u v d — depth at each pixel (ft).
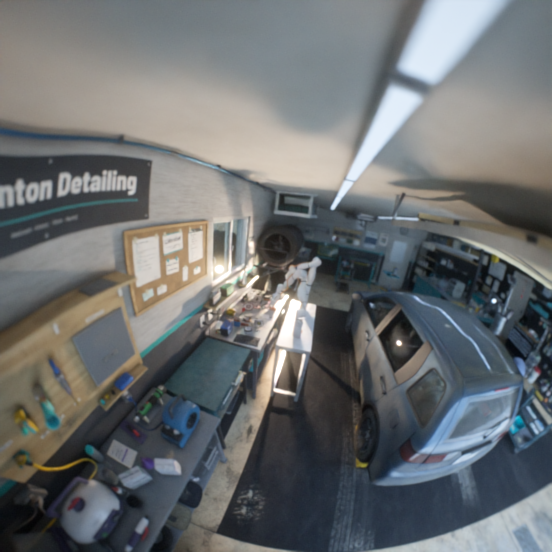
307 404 7.038
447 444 2.239
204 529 1.733
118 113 0.967
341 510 2.808
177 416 2.631
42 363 0.966
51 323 1.035
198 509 2.398
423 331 4.650
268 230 9.445
